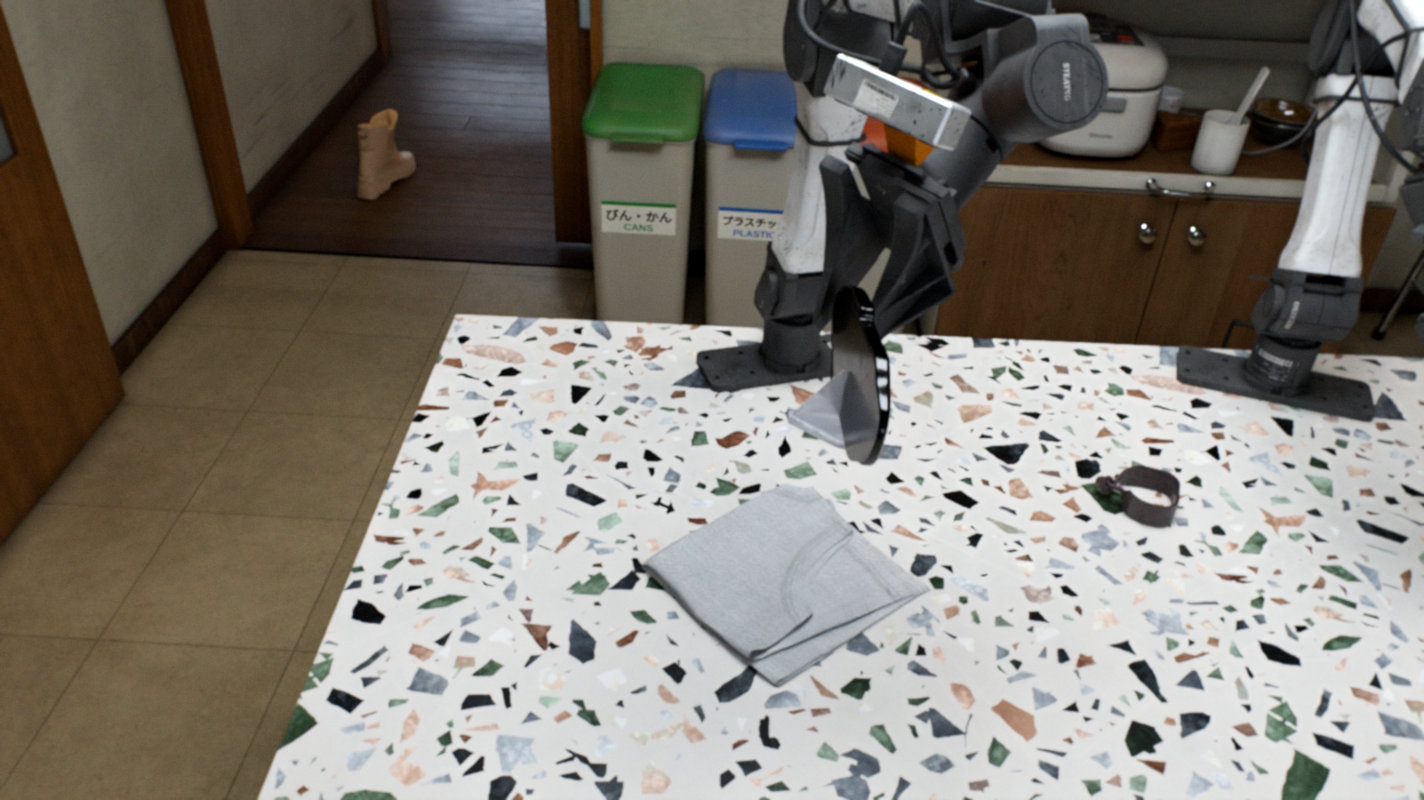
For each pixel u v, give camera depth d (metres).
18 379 2.084
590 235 3.101
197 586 2.010
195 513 2.166
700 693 0.871
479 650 0.897
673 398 1.192
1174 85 2.681
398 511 1.029
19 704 1.787
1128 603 0.969
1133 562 1.012
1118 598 0.974
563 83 2.858
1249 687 0.898
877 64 0.770
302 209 3.238
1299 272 1.142
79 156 2.347
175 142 2.740
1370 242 2.352
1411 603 0.983
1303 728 0.867
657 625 0.927
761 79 2.576
